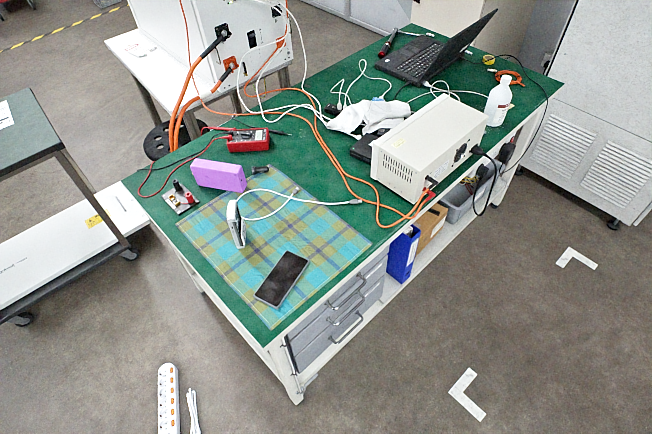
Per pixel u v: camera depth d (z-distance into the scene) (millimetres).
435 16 2249
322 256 1047
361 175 1235
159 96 1553
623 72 1530
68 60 3351
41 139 1379
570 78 1700
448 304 1750
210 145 1360
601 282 1784
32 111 1497
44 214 2199
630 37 1446
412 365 1586
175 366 1621
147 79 1640
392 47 1742
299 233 1099
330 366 1598
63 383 1589
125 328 1737
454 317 1710
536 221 2025
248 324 933
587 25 1535
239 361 1625
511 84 1521
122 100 2903
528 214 2056
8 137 1397
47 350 1682
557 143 1916
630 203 1800
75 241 1844
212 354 1648
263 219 1136
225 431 1456
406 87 1536
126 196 2020
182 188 1223
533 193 2148
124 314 1782
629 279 1786
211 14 1336
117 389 1568
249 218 1140
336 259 1039
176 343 1685
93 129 2690
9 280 1717
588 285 1777
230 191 1213
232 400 1527
